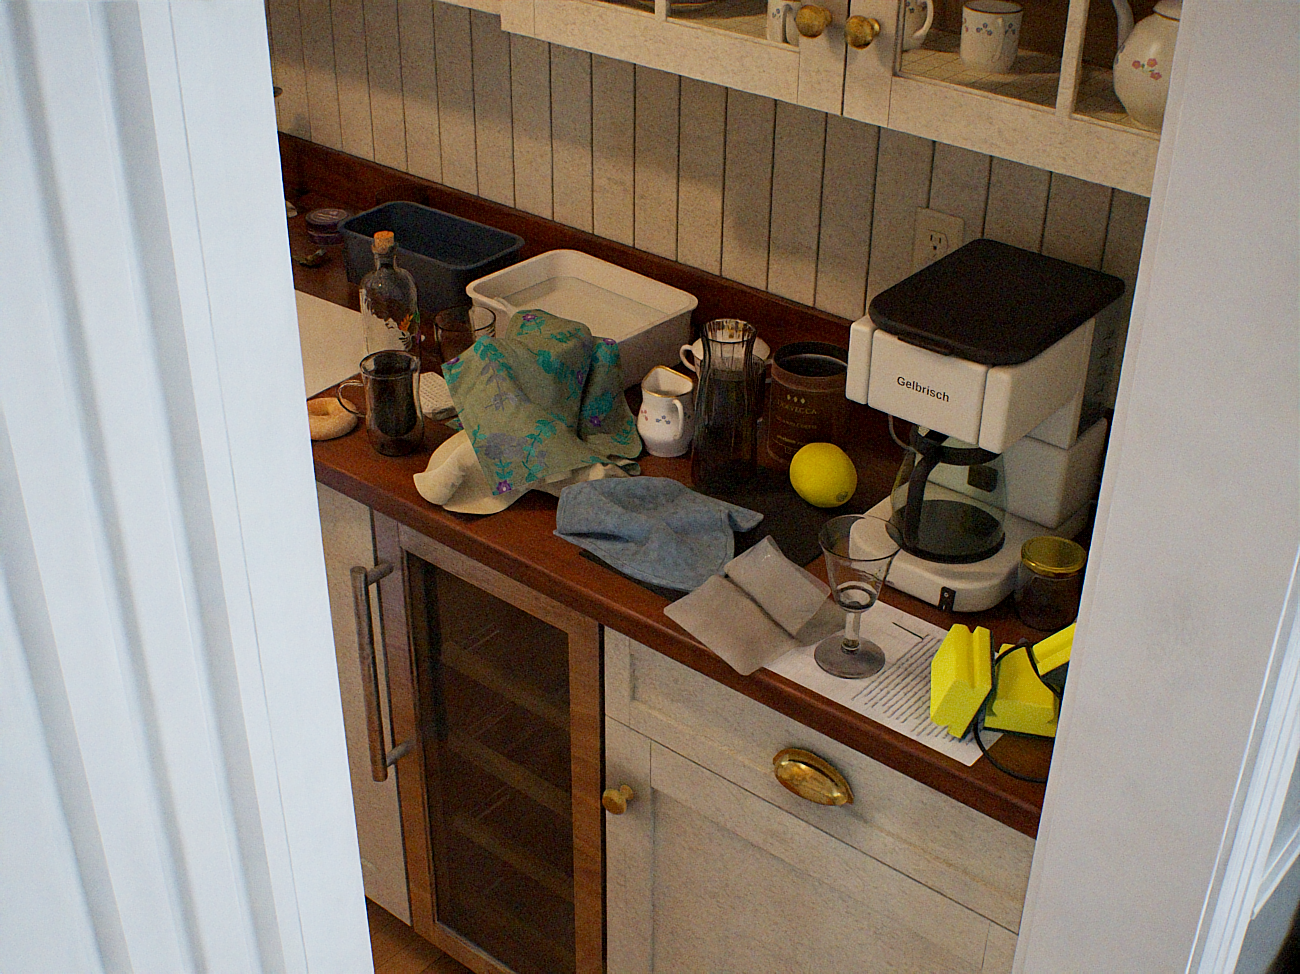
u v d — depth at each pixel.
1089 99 1.719
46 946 0.332
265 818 0.382
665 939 2.082
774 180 2.209
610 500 1.951
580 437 2.128
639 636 1.811
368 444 2.111
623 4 2.011
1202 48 1.046
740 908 1.954
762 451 2.106
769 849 1.860
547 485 1.981
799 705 1.691
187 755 0.355
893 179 2.087
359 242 2.459
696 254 2.354
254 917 0.398
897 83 1.650
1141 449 1.200
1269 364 1.108
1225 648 1.223
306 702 0.456
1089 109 1.691
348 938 0.510
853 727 1.653
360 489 2.043
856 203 2.139
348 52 2.654
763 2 2.026
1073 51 1.515
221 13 0.354
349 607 2.223
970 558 1.816
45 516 0.300
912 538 1.764
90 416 0.306
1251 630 1.202
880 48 1.646
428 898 2.417
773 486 2.026
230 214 0.375
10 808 0.313
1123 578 1.257
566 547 1.913
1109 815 1.363
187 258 0.308
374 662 2.145
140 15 0.281
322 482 2.093
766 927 1.937
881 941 1.814
